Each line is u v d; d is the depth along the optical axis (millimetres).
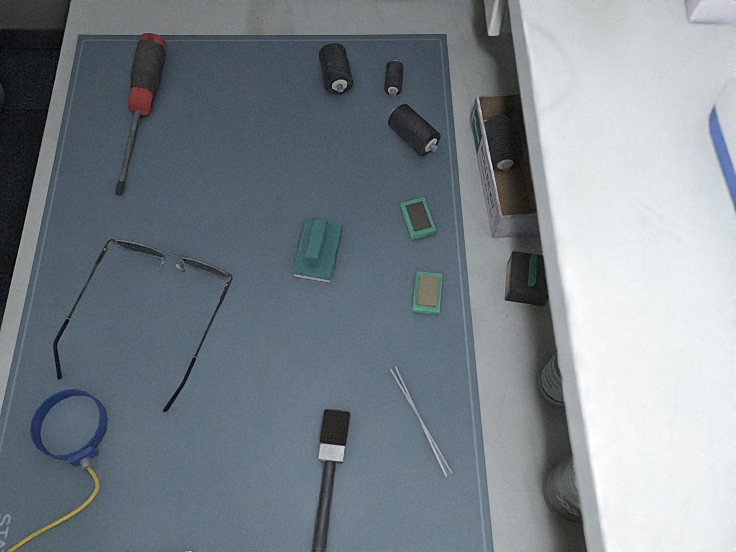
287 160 777
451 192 763
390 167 775
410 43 853
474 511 620
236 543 606
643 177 278
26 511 615
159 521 613
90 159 773
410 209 742
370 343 686
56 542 605
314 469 633
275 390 664
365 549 605
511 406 663
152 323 691
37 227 738
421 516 617
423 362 678
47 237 731
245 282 712
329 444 633
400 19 872
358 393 664
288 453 639
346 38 855
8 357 677
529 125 303
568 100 294
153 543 605
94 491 615
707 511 224
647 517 222
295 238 735
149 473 630
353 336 689
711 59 304
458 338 690
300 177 768
